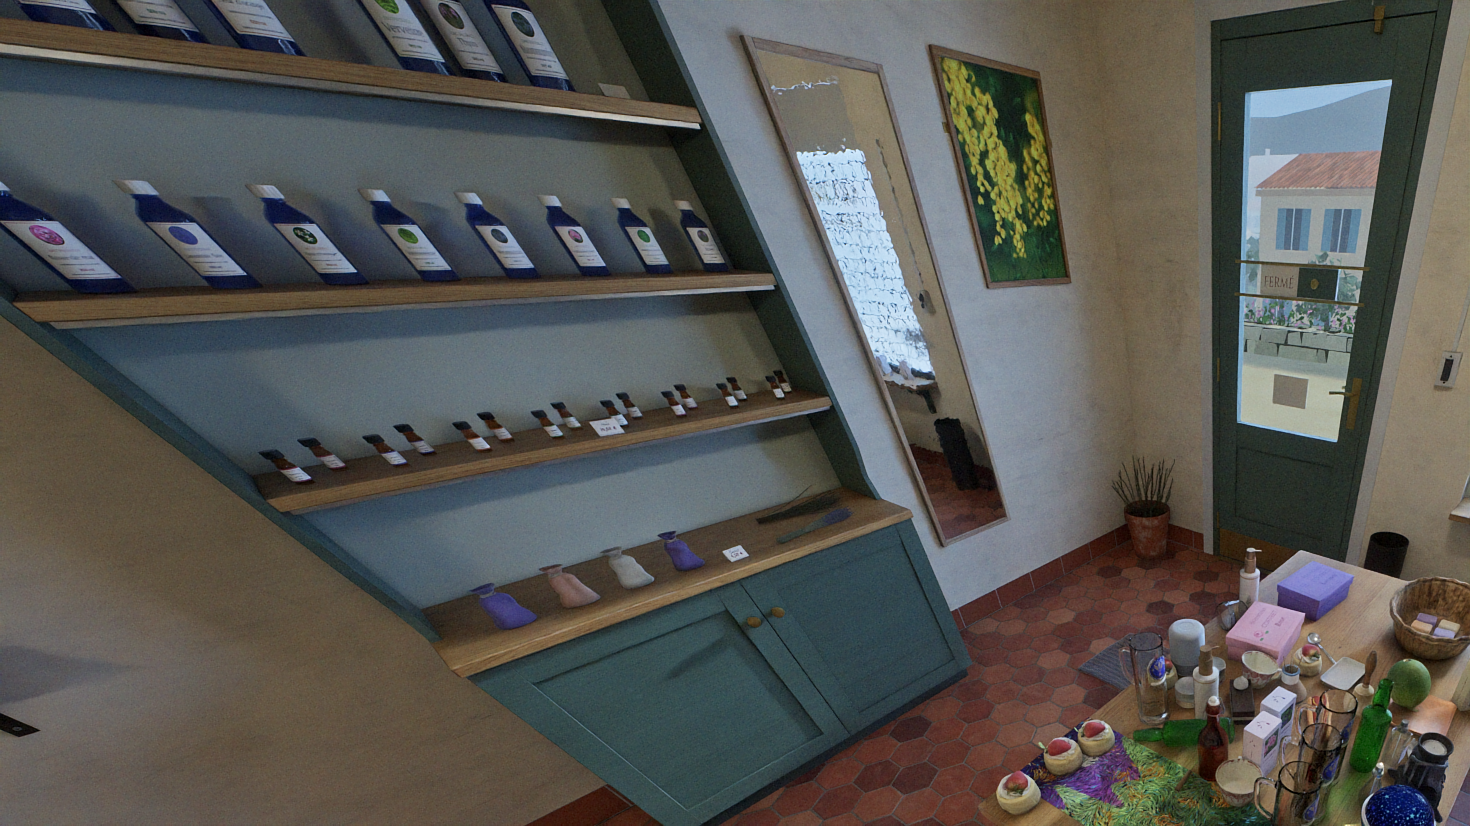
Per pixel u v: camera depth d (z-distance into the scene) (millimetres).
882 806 1961
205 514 1129
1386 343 2268
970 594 2769
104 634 1094
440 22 1081
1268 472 2945
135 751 1167
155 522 1092
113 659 1111
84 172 926
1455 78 1727
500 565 1466
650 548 1661
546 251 1332
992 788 2033
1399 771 1047
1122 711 1211
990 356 2367
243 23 921
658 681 1544
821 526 1790
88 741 1123
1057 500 2996
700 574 1549
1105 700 2420
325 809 1399
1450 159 1845
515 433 1390
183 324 1034
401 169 1147
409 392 1255
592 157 1333
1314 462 2755
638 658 1488
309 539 1103
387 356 1216
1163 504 3369
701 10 1390
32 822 1109
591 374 1465
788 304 1565
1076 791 1037
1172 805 1017
